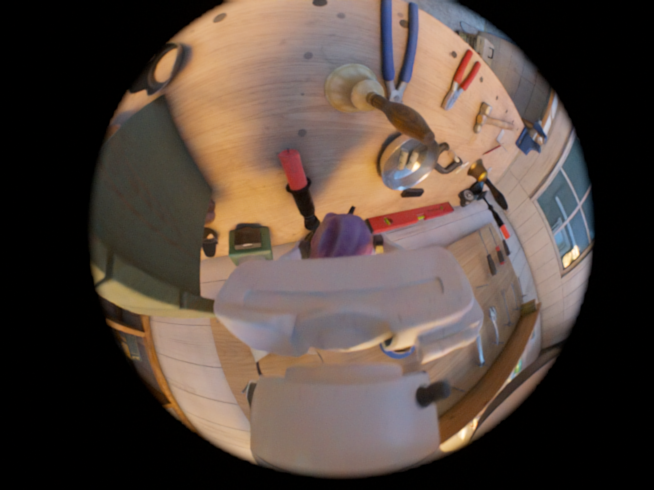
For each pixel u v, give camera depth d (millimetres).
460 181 501
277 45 84
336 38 94
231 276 110
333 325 76
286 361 284
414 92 184
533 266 554
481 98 181
